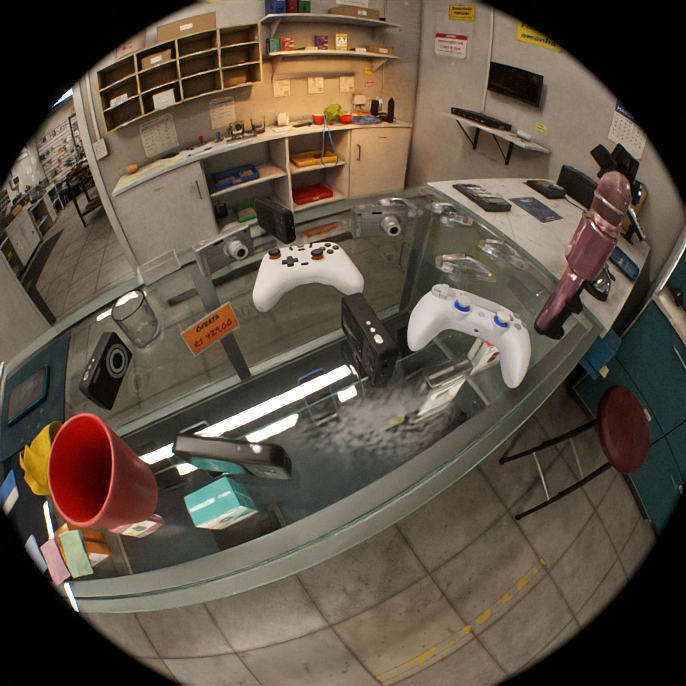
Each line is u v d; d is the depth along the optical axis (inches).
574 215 26.94
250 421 29.99
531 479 42.25
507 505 39.98
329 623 29.52
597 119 24.62
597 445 44.08
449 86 51.78
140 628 22.62
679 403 22.01
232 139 47.38
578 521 35.10
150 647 20.17
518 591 29.45
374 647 26.37
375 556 36.73
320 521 9.62
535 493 40.50
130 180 40.50
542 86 30.51
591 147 30.59
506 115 44.48
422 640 26.52
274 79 45.52
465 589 31.75
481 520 39.00
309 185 72.11
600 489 37.93
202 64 34.35
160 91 34.57
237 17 26.94
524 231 21.75
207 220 55.32
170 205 47.81
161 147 46.05
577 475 41.03
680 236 18.72
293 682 21.04
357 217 17.89
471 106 51.03
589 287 17.00
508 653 20.76
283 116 50.97
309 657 25.04
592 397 44.14
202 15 19.85
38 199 107.32
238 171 58.99
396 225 17.79
